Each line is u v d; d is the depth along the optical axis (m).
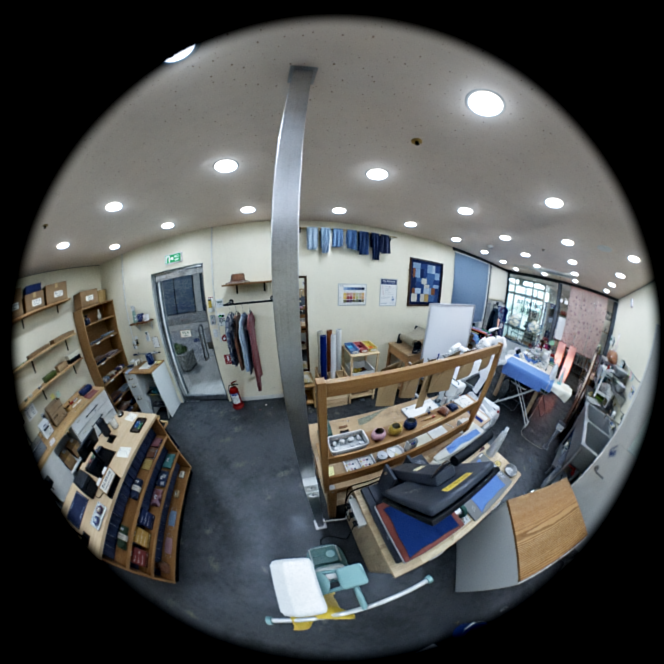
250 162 0.675
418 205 1.342
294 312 0.403
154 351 1.945
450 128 0.316
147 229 1.032
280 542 0.822
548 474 0.742
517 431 1.630
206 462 1.462
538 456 1.070
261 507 1.129
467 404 1.037
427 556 0.335
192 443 1.655
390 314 2.906
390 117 0.356
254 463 1.616
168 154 0.314
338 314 2.654
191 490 1.059
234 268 2.027
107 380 1.243
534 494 0.384
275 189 0.295
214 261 1.908
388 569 0.343
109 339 1.491
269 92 0.198
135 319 1.605
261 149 0.574
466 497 0.285
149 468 0.683
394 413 1.442
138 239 1.140
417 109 0.269
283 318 0.400
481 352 0.779
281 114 0.339
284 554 0.716
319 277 2.397
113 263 1.227
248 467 1.549
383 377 0.607
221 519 0.889
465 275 3.103
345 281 2.517
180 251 1.687
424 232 2.262
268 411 2.493
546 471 0.785
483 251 2.489
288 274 0.371
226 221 1.661
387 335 3.025
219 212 1.343
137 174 0.294
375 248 2.353
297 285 0.385
